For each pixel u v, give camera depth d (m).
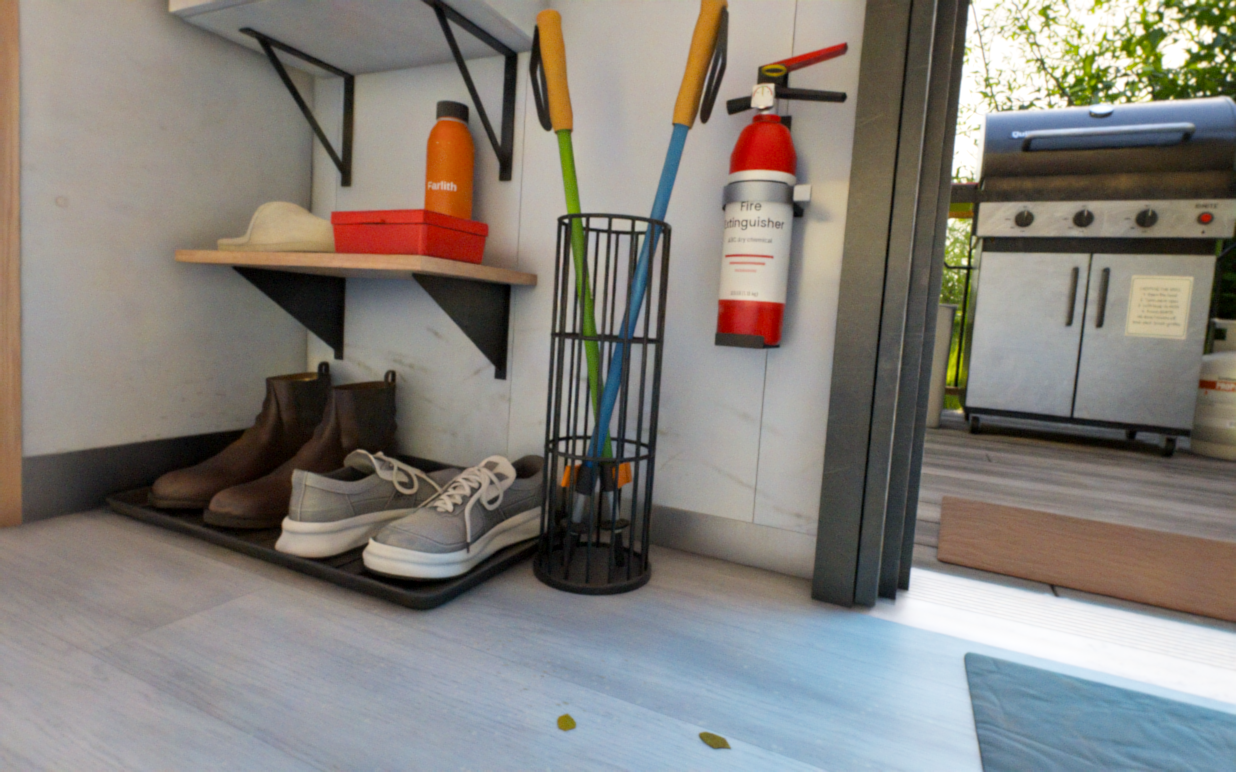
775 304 0.772
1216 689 0.625
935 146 0.754
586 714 0.526
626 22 0.917
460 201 0.976
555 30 0.792
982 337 2.186
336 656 0.587
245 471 0.982
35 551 0.771
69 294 0.878
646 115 0.911
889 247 0.730
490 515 0.836
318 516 0.790
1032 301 2.120
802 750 0.499
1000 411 2.190
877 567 0.750
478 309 0.967
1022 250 2.143
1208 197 1.936
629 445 0.945
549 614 0.696
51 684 0.519
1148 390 2.000
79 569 0.730
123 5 0.903
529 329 1.010
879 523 0.747
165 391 1.001
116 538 0.826
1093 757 0.506
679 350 0.905
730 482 0.882
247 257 0.902
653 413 0.778
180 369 1.018
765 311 0.767
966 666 0.639
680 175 0.893
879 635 0.698
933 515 1.186
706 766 0.474
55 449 0.880
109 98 0.898
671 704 0.547
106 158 0.902
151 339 0.976
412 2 0.850
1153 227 1.953
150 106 0.945
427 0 0.833
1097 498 1.409
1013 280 2.140
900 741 0.518
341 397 0.989
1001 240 2.167
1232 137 1.918
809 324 0.828
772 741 0.507
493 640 0.634
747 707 0.550
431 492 0.929
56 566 0.734
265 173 1.114
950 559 0.941
